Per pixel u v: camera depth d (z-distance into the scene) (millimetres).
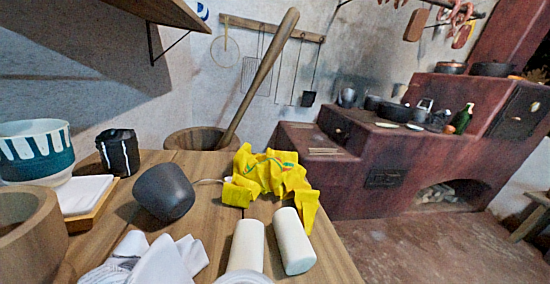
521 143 1367
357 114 1423
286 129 1455
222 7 1240
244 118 1608
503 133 1244
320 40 1434
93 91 455
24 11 301
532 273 1165
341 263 274
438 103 1507
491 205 1691
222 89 1467
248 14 1286
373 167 1167
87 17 423
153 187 275
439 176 1344
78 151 424
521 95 1122
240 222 273
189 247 231
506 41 1483
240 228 262
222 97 1494
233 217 323
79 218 243
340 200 1241
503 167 1455
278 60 1457
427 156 1227
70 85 392
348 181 1179
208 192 372
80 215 247
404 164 1210
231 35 1320
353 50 1541
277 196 392
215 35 1301
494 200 1674
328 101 1698
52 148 248
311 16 1369
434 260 1146
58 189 285
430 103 1571
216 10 1241
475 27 1671
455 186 1831
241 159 406
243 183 381
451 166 1318
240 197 337
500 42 1517
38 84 329
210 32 770
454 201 1719
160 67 831
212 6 1227
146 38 691
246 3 1257
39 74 330
